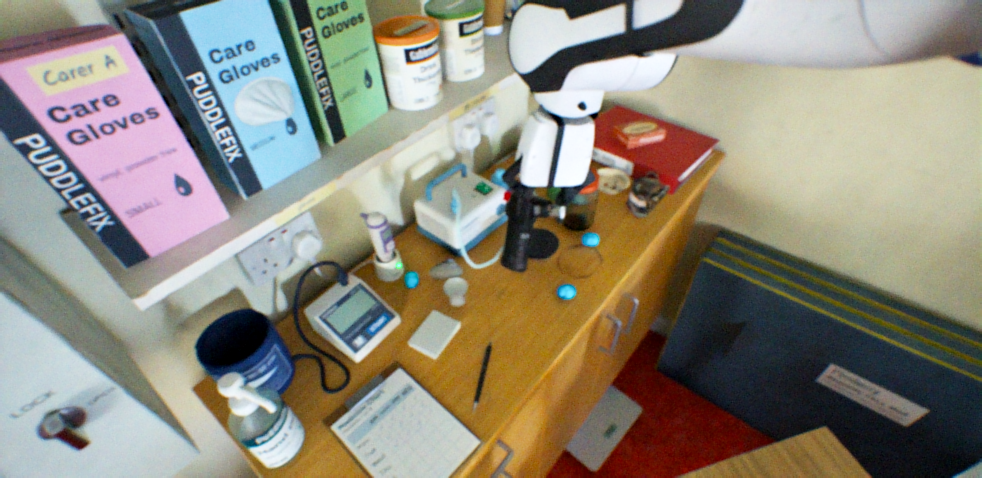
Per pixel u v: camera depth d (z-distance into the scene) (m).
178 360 0.812
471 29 0.742
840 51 0.278
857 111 1.041
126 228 0.488
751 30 0.294
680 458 1.528
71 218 0.578
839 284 1.228
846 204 1.163
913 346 1.090
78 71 0.404
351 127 0.682
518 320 0.901
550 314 0.907
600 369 1.304
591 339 1.048
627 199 1.142
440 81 0.732
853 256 1.224
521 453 1.010
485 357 0.835
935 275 1.130
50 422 0.429
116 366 0.538
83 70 0.405
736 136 1.243
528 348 0.855
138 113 0.447
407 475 0.702
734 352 1.439
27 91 0.388
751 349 1.388
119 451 0.511
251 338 0.836
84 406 0.460
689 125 1.312
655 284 1.402
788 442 0.720
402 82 0.699
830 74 1.035
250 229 0.546
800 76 1.072
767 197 1.283
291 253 0.860
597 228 1.073
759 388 1.456
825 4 0.264
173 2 0.473
